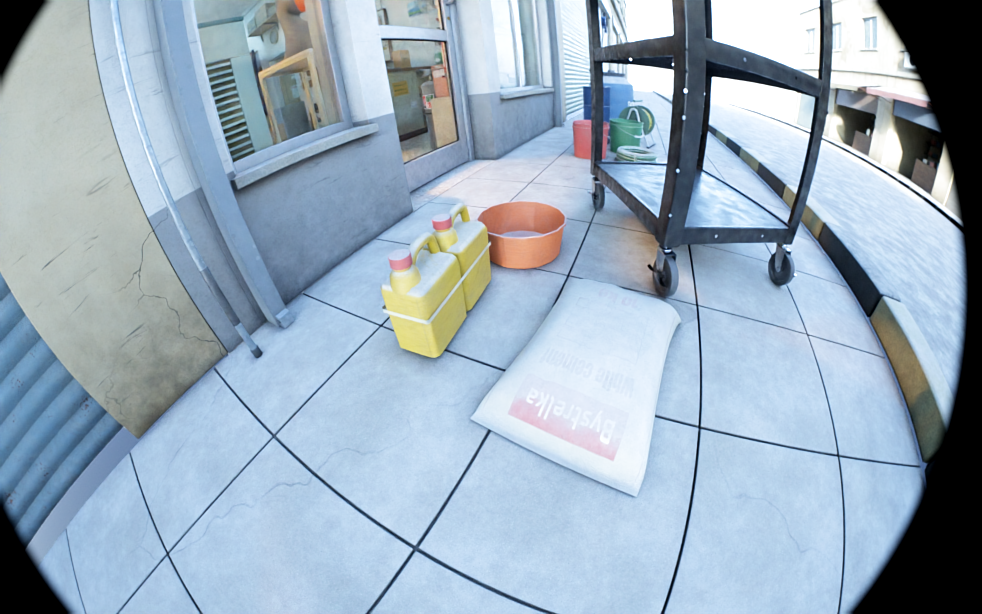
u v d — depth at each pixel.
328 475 0.501
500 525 0.410
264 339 0.840
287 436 0.573
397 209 1.363
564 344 0.541
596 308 0.586
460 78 1.779
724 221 0.705
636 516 0.375
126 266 0.491
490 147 2.048
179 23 0.361
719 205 0.793
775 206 1.203
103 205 0.406
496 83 1.851
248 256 0.741
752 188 1.424
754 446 0.394
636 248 0.990
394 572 0.357
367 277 1.041
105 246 0.431
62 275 0.335
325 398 0.653
